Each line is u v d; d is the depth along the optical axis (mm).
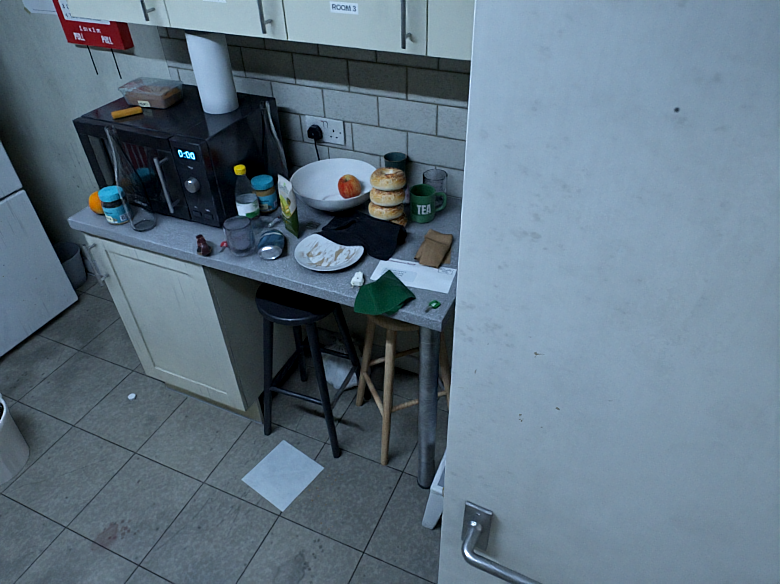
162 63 2050
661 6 368
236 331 1954
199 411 2343
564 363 585
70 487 2078
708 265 456
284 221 1702
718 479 585
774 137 383
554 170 466
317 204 1707
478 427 712
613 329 533
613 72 403
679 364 524
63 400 2404
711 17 359
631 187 446
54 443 2234
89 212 1846
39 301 2665
